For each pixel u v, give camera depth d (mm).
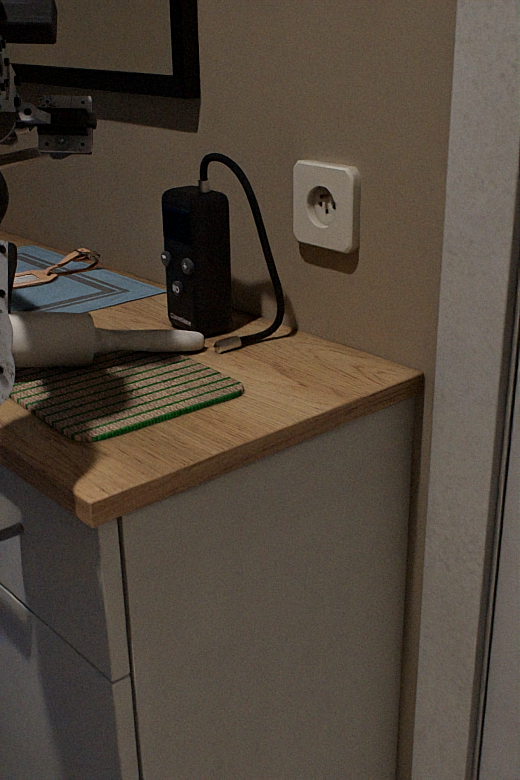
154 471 722
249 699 882
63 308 1104
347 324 967
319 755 987
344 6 860
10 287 628
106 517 693
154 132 1127
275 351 962
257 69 967
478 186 785
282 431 793
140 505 711
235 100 1004
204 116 1050
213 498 776
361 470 897
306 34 904
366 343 954
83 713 824
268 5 931
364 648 986
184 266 972
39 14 708
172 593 775
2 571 881
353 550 925
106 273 1242
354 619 959
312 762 982
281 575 862
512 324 812
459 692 966
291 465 828
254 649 866
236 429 789
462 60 765
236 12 968
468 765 994
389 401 880
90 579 740
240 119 1006
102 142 1216
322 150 929
